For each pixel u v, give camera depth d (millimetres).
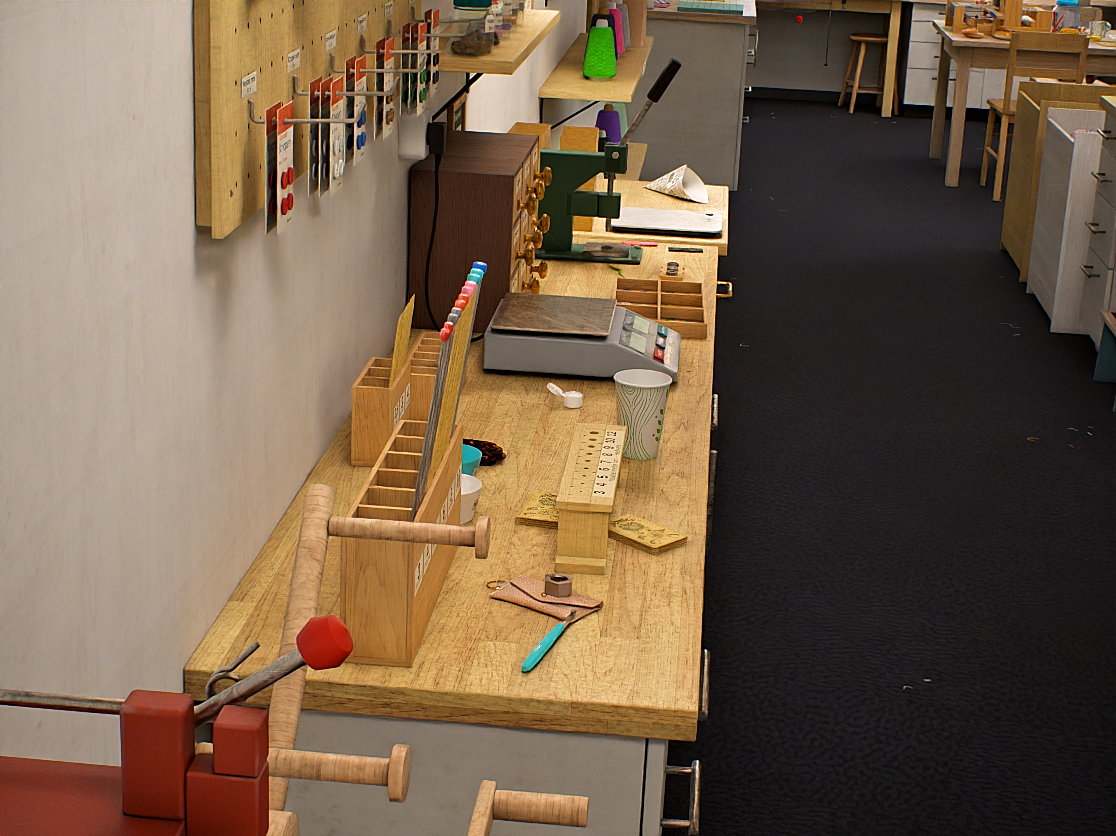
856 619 4369
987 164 9753
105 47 1538
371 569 1909
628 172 6245
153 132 1687
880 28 12363
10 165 1347
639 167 6343
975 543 4870
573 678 1932
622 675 1944
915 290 7512
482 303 3170
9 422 1382
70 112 1465
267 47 1960
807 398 6033
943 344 6742
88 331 1547
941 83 10416
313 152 2089
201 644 1969
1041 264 7258
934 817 3507
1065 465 5507
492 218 3125
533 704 1890
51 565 1496
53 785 829
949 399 6093
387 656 1936
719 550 4744
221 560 2047
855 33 12141
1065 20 10058
